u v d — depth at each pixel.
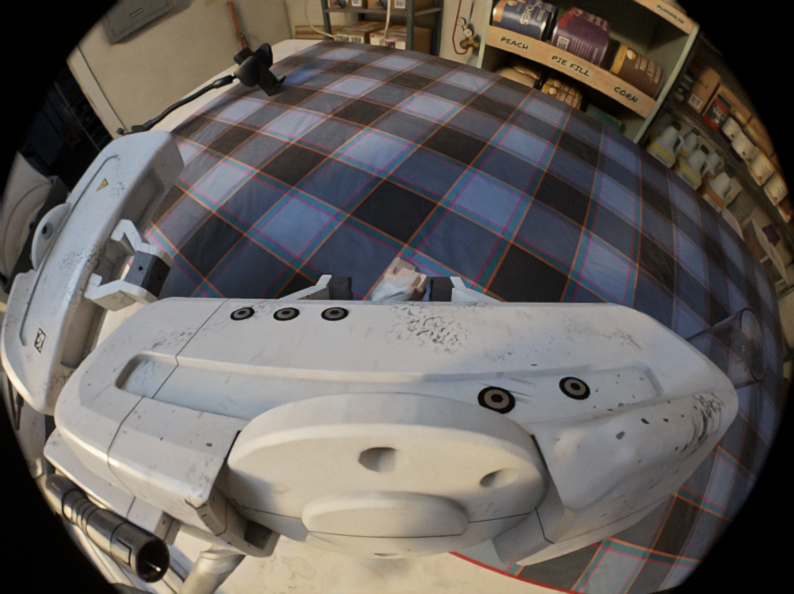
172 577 0.134
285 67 0.570
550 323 0.079
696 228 0.352
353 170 0.373
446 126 0.421
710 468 0.182
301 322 0.078
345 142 0.402
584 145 0.422
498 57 0.911
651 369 0.056
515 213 0.341
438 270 0.306
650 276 0.305
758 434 0.176
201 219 0.345
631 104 0.596
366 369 0.061
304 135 0.415
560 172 0.381
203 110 0.500
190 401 0.050
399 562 0.186
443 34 1.253
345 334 0.074
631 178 0.392
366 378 0.061
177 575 0.144
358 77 0.512
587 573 0.159
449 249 0.317
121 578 0.109
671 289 0.296
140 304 0.291
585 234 0.330
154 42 0.856
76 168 2.160
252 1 1.176
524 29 0.615
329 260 0.312
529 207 0.346
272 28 1.496
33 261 0.078
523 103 0.474
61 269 0.088
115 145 0.124
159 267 0.118
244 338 0.070
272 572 0.174
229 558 0.088
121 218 0.121
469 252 0.316
